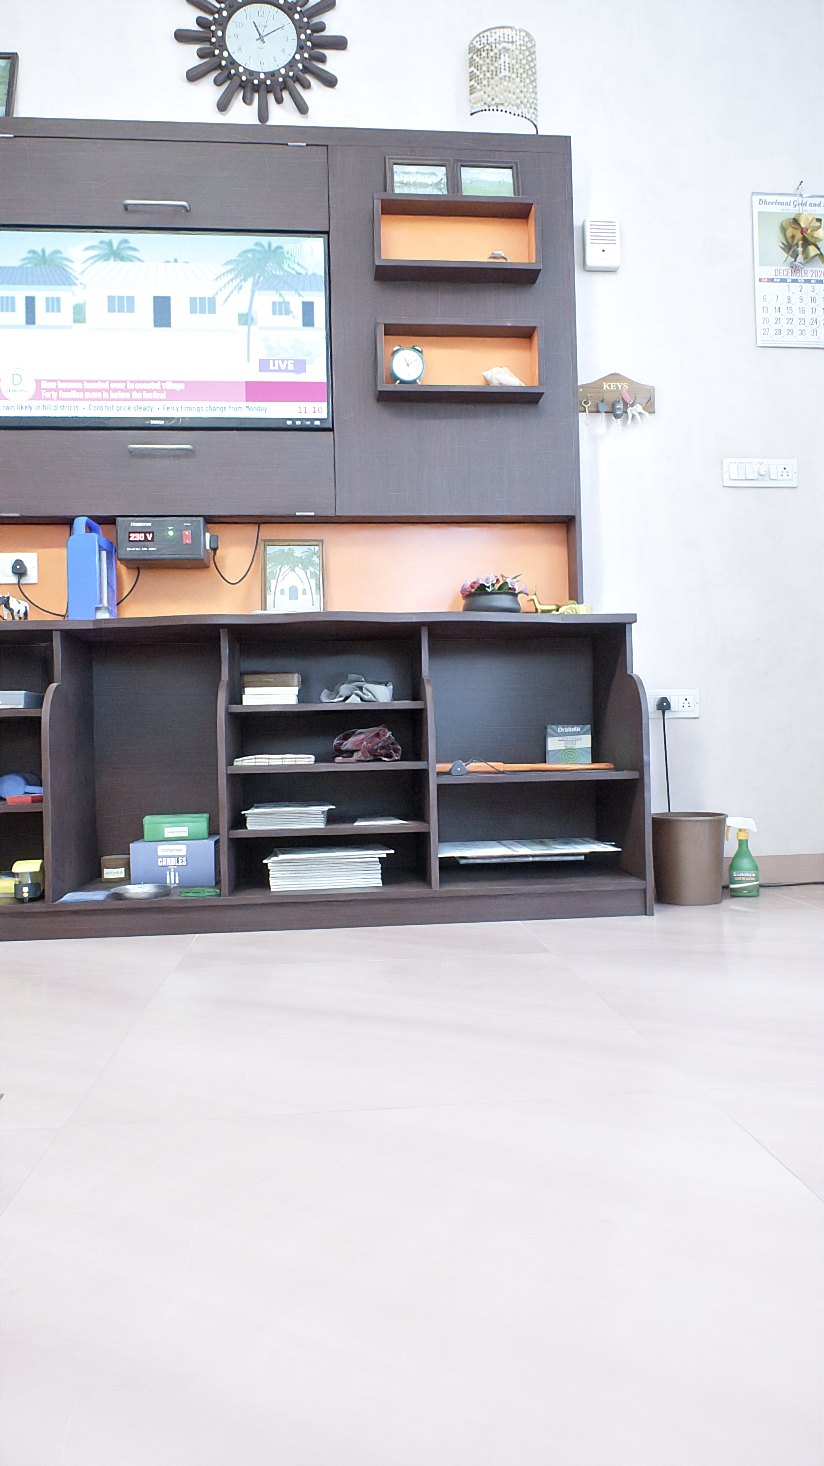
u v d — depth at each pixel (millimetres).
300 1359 683
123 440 2585
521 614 2413
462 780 2367
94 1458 589
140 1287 780
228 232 2612
